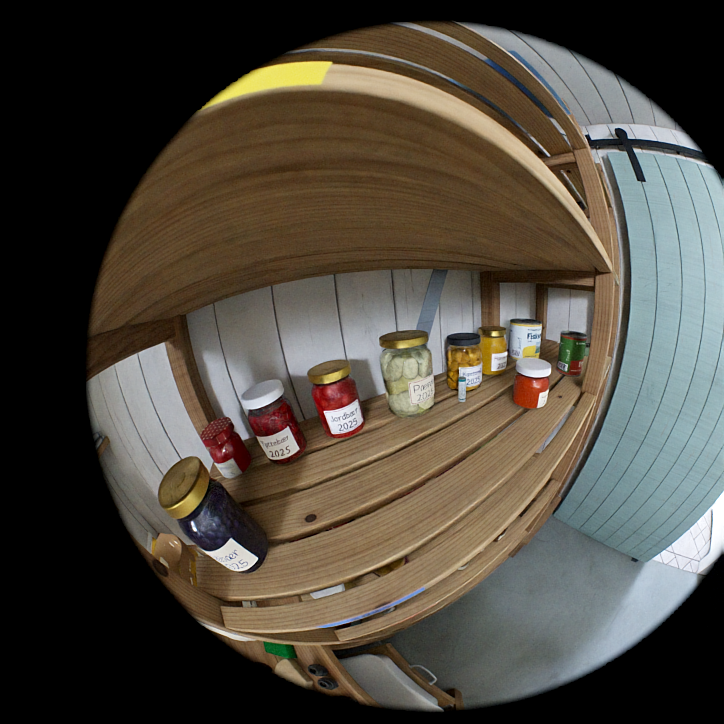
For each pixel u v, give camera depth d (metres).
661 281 0.342
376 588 0.094
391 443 0.287
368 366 0.415
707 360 0.219
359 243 0.158
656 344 0.425
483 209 0.099
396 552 0.132
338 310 0.351
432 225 0.132
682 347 0.322
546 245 0.173
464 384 0.372
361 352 0.397
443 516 0.171
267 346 0.280
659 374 0.429
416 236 0.161
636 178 0.220
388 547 0.137
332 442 0.292
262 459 0.230
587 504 0.751
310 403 0.354
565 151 0.191
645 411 0.494
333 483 0.211
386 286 0.391
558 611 0.322
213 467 0.179
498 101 0.103
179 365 0.143
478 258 0.296
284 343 0.300
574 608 0.292
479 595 0.575
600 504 0.677
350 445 0.282
